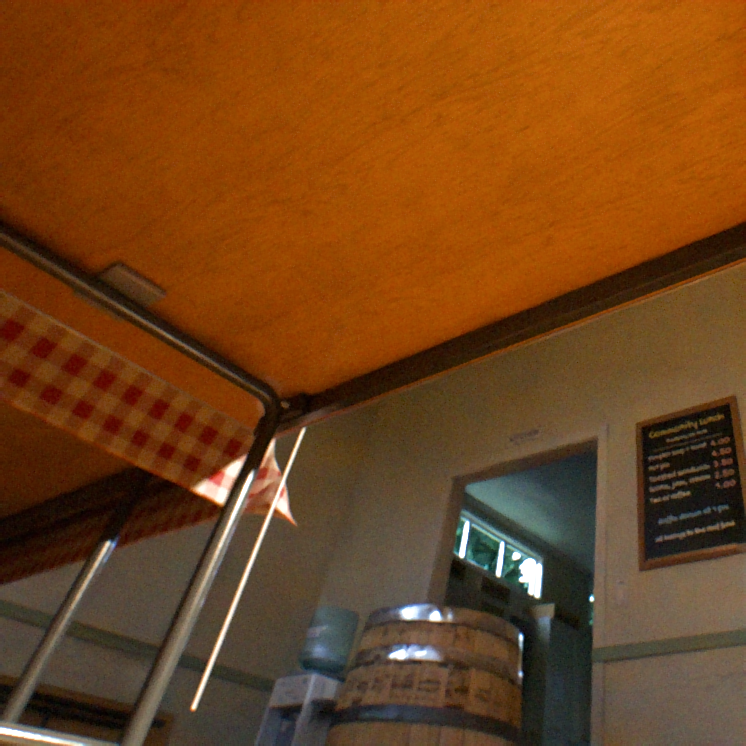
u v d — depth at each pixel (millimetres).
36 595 2985
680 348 3804
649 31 583
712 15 570
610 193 717
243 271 838
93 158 719
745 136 656
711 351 3662
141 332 943
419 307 871
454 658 2156
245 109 663
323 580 4220
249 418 1100
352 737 2013
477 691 2122
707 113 640
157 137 694
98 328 941
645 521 3197
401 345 933
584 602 7519
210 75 637
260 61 624
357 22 591
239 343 950
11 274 866
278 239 794
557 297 843
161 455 1003
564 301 825
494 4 573
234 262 827
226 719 3453
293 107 659
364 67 623
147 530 1198
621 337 4139
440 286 840
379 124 668
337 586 4132
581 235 764
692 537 3010
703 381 3560
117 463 1245
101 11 596
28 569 1386
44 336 922
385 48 608
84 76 645
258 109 663
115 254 828
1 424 1159
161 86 649
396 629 2231
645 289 767
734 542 2886
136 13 596
